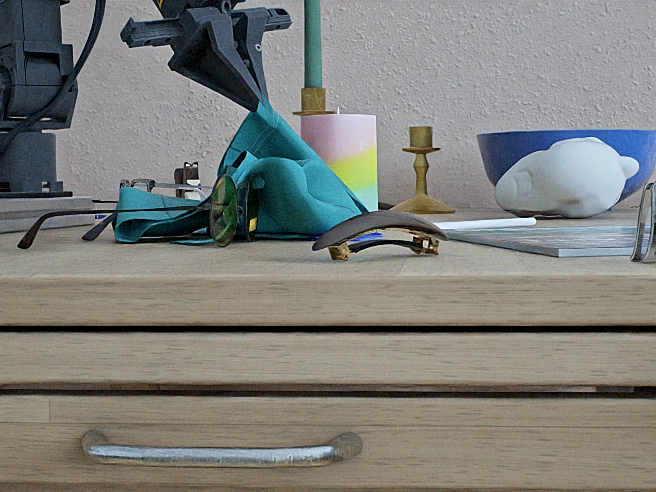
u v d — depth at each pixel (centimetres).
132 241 89.0
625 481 58.1
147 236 96.6
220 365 59.4
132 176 186.8
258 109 94.6
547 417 58.3
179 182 176.3
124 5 185.5
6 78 117.5
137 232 89.8
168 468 60.3
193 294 59.3
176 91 185.4
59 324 60.2
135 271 61.3
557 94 179.8
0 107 118.1
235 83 96.0
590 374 57.7
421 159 154.6
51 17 119.7
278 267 62.9
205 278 59.2
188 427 60.1
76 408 60.6
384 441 59.1
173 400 60.1
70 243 90.2
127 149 186.6
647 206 63.6
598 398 58.3
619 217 131.7
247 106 95.7
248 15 95.9
